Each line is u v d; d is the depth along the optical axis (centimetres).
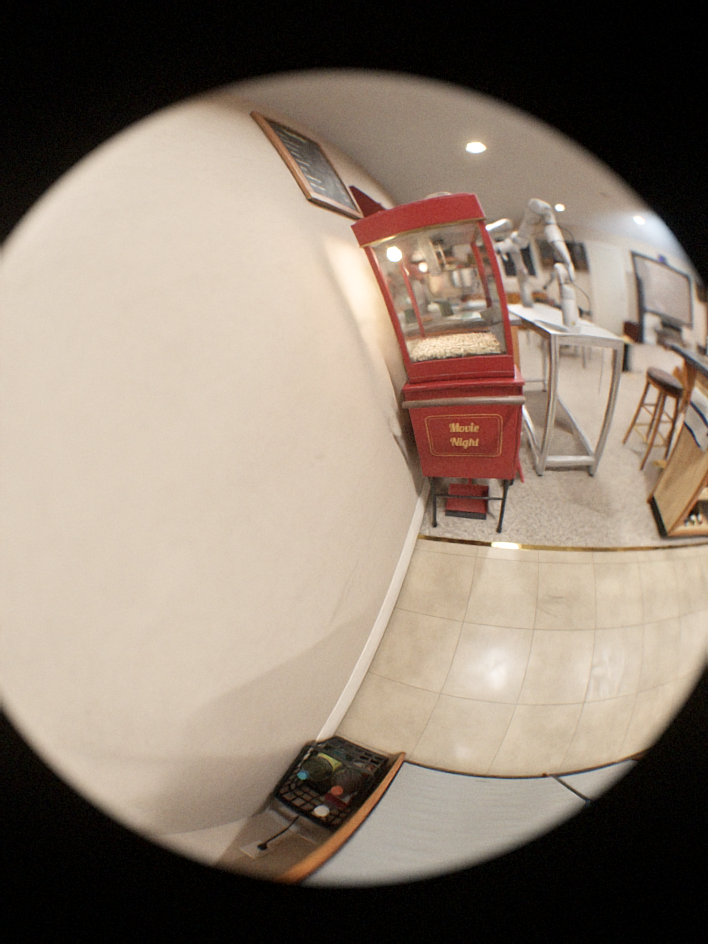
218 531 31.5
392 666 76.9
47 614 8.4
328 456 54.2
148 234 12.9
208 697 25.0
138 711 13.6
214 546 30.8
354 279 61.5
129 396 19.5
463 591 89.8
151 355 20.8
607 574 54.5
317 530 51.7
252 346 34.3
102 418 16.9
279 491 42.0
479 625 75.3
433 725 50.6
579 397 138.6
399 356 96.0
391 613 96.1
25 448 8.4
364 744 51.8
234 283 28.6
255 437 36.9
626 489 70.1
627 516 61.9
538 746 22.1
